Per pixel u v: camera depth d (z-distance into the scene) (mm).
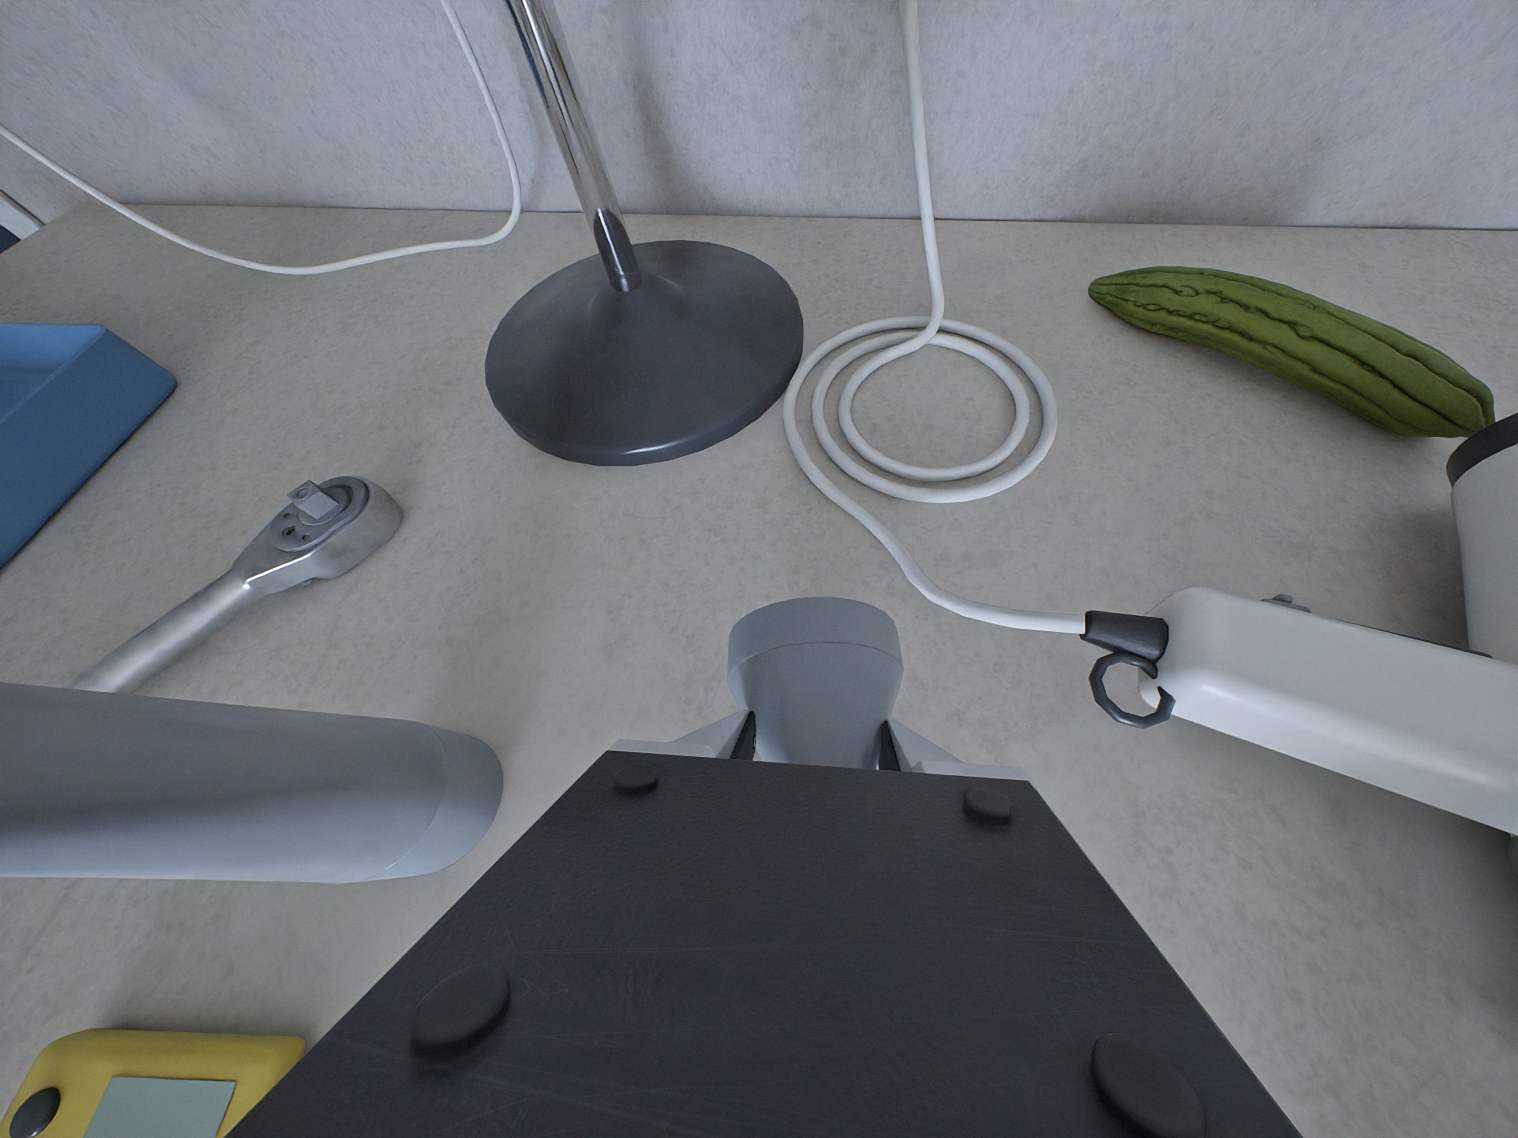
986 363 280
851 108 313
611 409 259
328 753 119
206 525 260
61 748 80
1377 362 226
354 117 360
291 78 345
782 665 139
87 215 439
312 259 381
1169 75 280
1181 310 263
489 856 178
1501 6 242
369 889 175
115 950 170
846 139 328
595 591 227
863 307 315
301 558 220
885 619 159
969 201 348
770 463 258
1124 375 273
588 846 54
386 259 375
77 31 340
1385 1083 138
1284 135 294
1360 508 225
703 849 54
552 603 226
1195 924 157
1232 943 154
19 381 323
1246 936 155
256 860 100
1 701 91
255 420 297
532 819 183
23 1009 164
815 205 365
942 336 288
